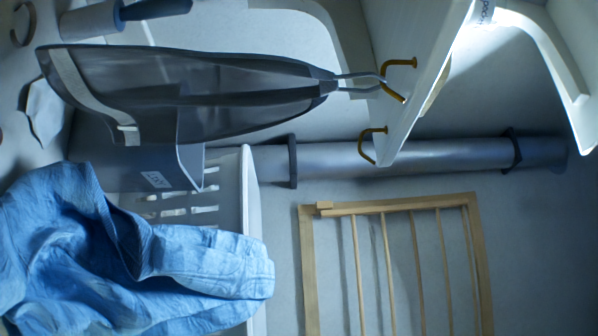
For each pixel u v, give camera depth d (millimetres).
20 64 346
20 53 343
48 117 413
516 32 652
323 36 685
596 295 885
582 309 872
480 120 1002
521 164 1032
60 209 374
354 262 987
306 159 988
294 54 729
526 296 920
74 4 471
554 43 516
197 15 609
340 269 979
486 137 1050
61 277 350
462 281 955
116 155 481
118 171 509
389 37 403
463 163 1008
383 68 324
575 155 1131
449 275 965
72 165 372
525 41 675
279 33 671
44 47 230
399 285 957
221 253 469
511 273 956
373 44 477
